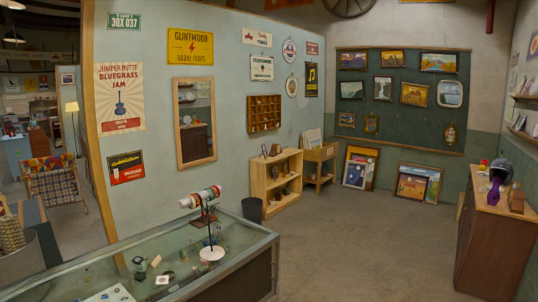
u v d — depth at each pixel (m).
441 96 3.327
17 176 4.453
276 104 3.551
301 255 2.573
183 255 1.360
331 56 4.372
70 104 5.574
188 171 2.591
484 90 2.910
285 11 4.753
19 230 1.539
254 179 3.294
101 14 1.642
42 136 4.480
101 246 2.491
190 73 2.435
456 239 2.560
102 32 1.687
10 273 1.460
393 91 3.807
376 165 4.121
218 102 2.771
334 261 2.449
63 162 2.977
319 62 4.319
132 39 1.906
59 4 5.942
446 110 3.328
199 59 2.484
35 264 1.612
